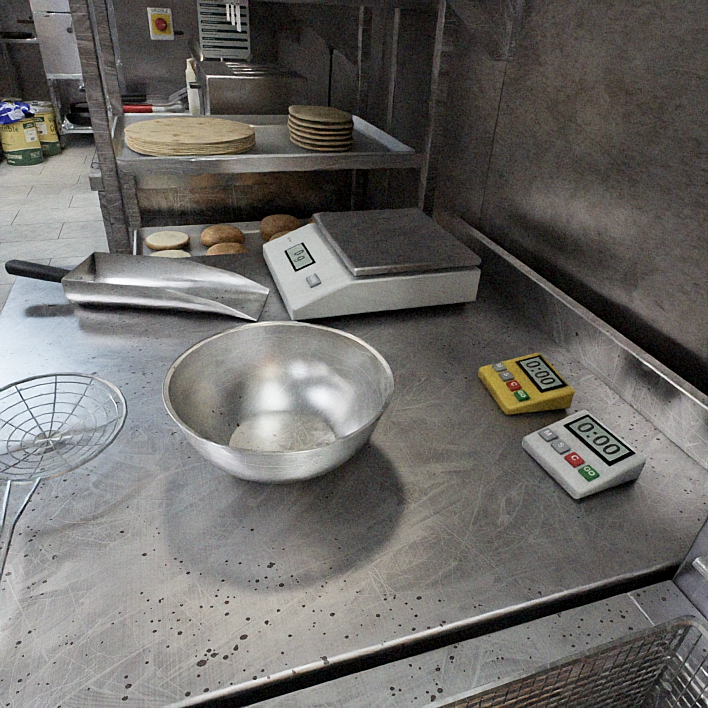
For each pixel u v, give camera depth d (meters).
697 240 0.593
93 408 0.598
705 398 0.565
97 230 3.483
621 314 0.710
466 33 0.977
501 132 0.912
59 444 0.549
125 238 0.965
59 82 5.660
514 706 0.349
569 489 0.521
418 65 1.169
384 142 1.211
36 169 4.565
